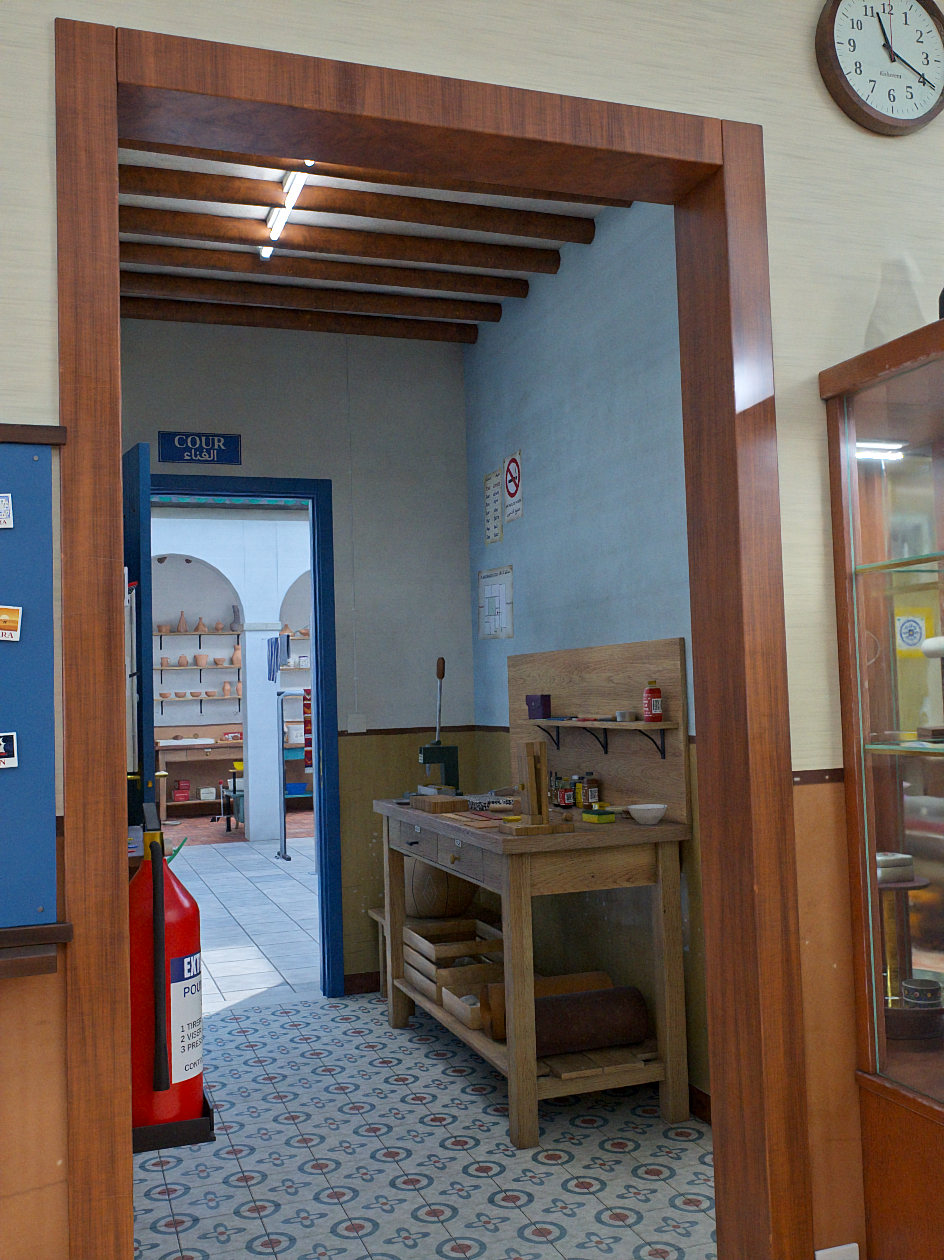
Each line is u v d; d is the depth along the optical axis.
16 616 1.564
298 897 7.501
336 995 4.982
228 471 4.980
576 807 4.064
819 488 2.025
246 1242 2.765
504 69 1.875
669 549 3.589
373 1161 3.221
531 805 3.364
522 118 1.867
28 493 1.585
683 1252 2.650
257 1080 3.940
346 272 4.380
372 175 3.500
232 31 1.731
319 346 5.147
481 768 5.200
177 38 1.691
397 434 5.241
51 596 1.587
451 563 5.288
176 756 12.600
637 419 3.777
